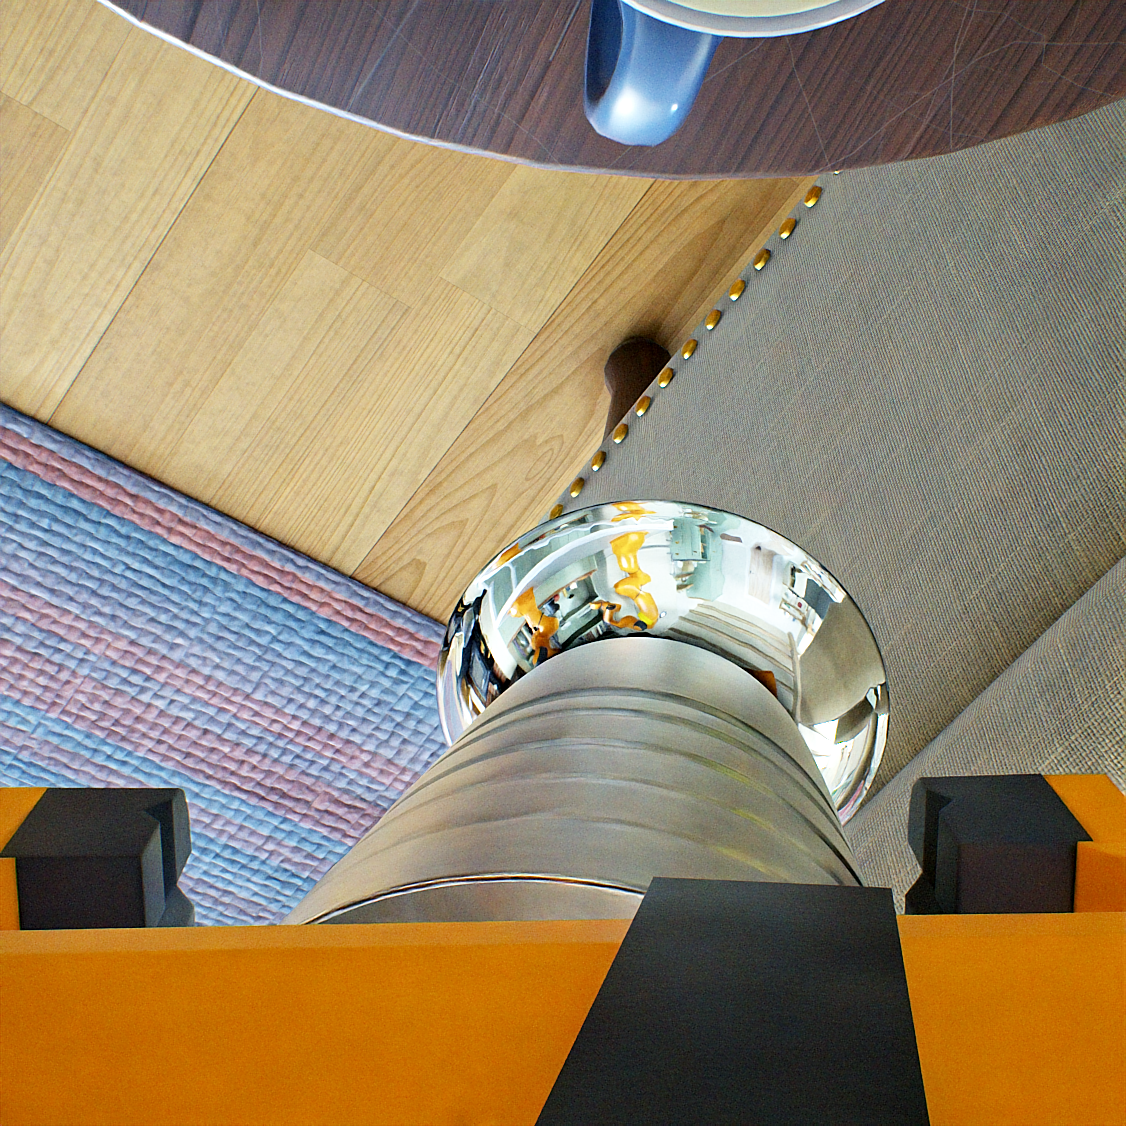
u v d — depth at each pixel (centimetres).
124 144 100.2
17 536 113.8
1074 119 65.2
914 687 58.6
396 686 122.9
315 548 116.5
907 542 62.2
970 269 66.6
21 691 120.9
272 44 40.2
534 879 11.8
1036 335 61.2
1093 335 58.6
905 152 42.7
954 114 42.3
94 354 107.5
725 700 15.9
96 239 103.3
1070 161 64.2
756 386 77.2
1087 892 13.2
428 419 111.6
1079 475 56.2
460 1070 8.2
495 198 103.5
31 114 98.9
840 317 73.4
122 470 111.6
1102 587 51.5
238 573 116.6
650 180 103.5
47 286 104.7
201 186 101.9
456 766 14.6
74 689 121.1
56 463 111.0
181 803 14.4
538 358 109.7
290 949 9.3
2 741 123.2
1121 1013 8.7
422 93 41.1
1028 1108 7.9
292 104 99.5
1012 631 55.9
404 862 12.4
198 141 100.4
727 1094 6.5
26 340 106.6
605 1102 6.4
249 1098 7.9
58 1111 7.8
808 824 14.5
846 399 70.0
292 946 9.3
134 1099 7.9
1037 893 13.4
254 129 100.2
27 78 97.7
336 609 118.8
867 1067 6.8
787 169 42.8
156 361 108.0
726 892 9.9
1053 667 51.3
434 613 120.2
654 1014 7.5
